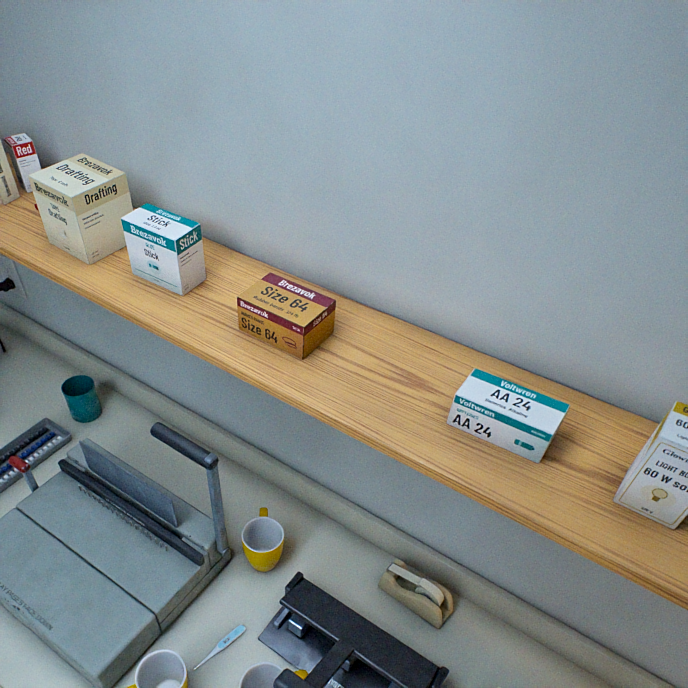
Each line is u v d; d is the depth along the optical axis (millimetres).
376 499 1291
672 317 714
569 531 689
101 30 971
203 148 988
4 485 1462
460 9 656
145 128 1040
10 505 1445
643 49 587
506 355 878
